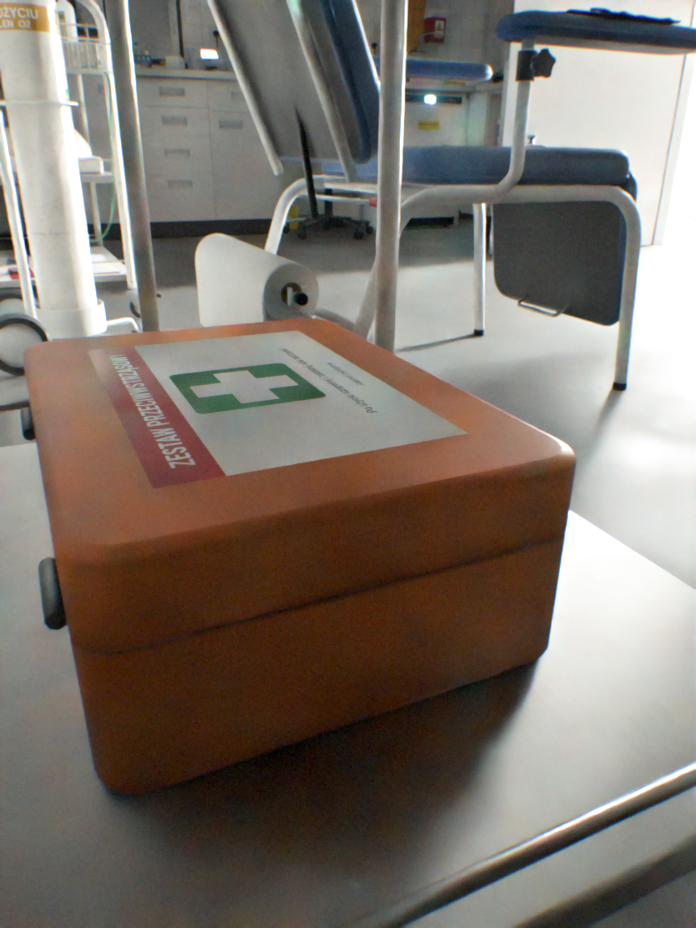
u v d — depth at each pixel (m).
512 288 1.972
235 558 0.294
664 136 3.916
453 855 0.298
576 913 0.282
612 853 0.300
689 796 0.327
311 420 0.403
